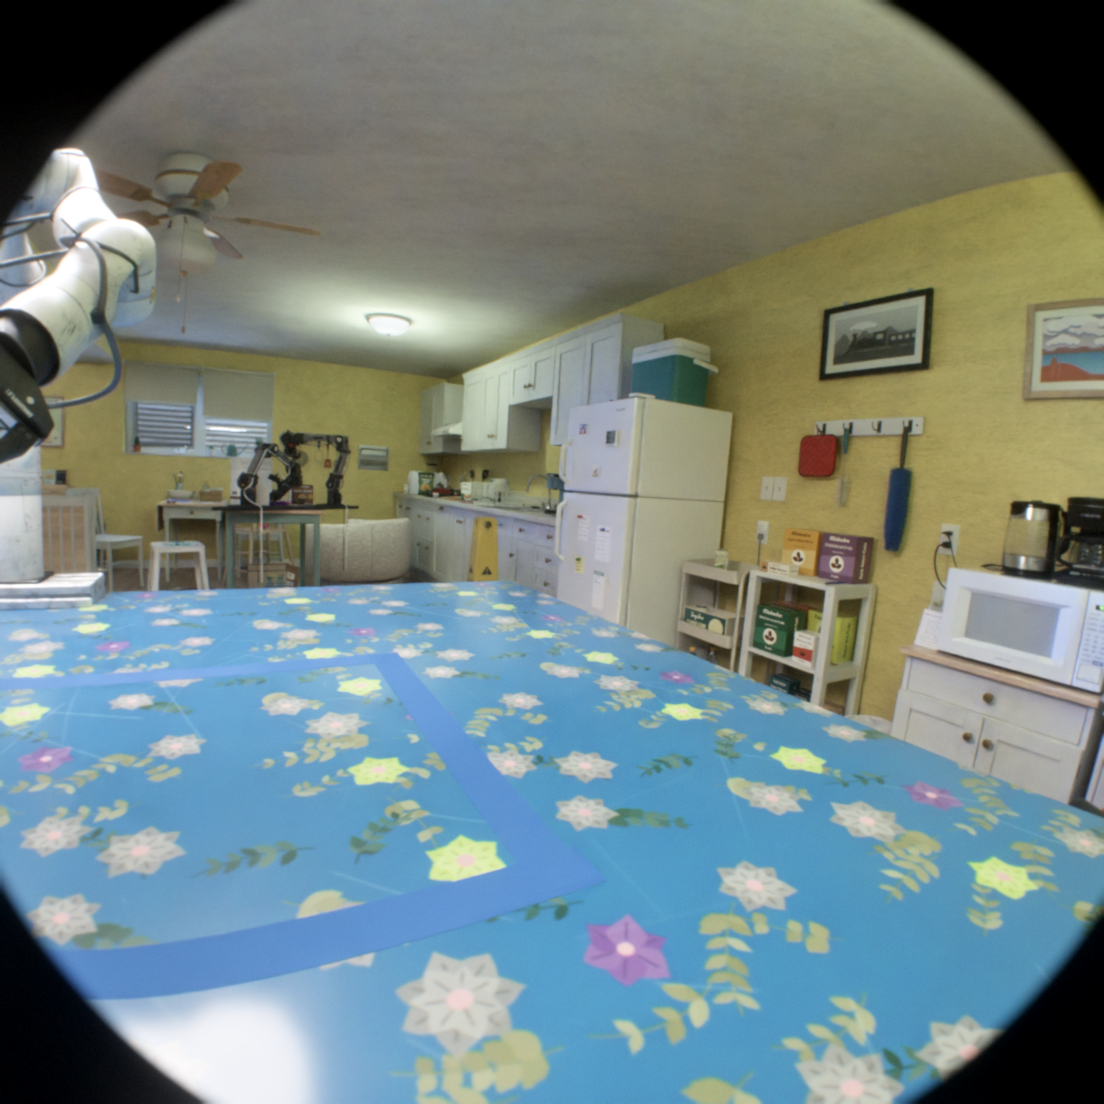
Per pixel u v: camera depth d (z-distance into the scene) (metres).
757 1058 0.224
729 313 2.952
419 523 6.049
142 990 0.223
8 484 0.795
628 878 0.352
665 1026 0.242
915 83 1.336
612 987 0.265
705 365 2.850
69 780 0.387
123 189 1.791
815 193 2.069
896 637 2.198
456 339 4.929
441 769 0.476
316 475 6.388
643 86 1.554
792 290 2.596
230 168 1.733
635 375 3.023
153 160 1.939
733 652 2.531
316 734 0.520
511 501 5.033
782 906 0.328
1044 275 1.661
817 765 0.521
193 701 0.563
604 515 2.797
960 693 1.646
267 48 1.367
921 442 2.096
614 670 0.769
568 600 3.110
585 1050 0.228
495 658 0.787
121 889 0.289
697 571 2.688
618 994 0.261
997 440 1.849
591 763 0.504
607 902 0.329
